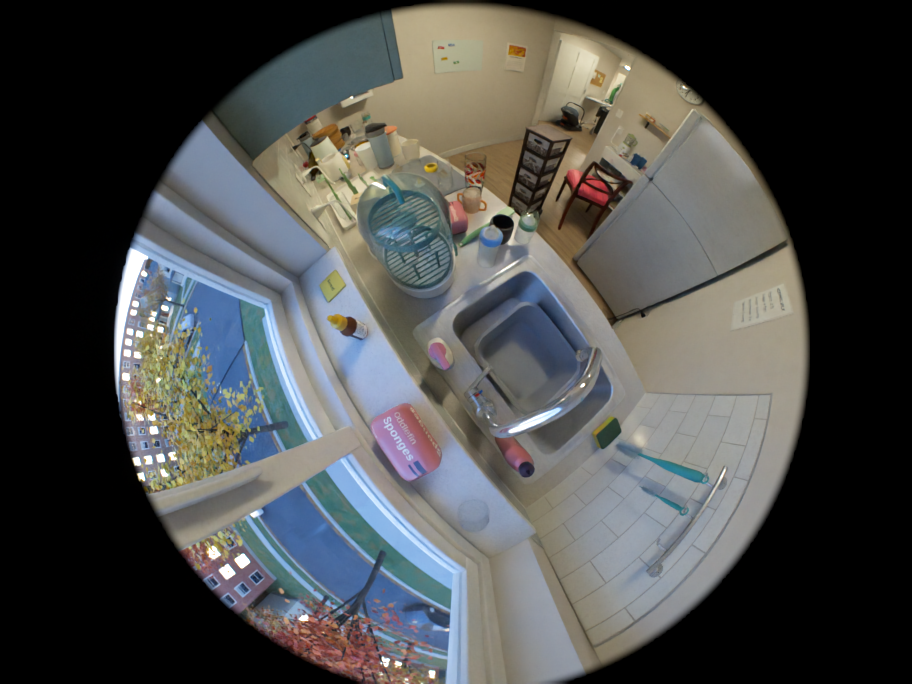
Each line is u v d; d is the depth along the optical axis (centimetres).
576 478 47.1
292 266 33.2
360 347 34.7
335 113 63.5
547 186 122.9
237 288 19.7
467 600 14.6
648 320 97.5
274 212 20.0
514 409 71.9
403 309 57.3
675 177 34.8
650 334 82.8
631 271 105.1
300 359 31.0
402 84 63.9
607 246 111.6
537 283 60.8
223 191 8.4
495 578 22.0
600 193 117.6
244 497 6.6
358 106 68.6
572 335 60.5
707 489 11.3
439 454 28.4
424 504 29.6
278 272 28.9
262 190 14.7
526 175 121.8
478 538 29.5
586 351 30.6
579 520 32.1
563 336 63.1
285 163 29.0
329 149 57.8
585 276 155.2
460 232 59.2
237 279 19.5
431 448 27.2
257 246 22.1
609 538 21.7
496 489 31.3
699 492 12.6
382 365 34.3
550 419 22.3
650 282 94.4
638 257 92.7
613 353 55.2
